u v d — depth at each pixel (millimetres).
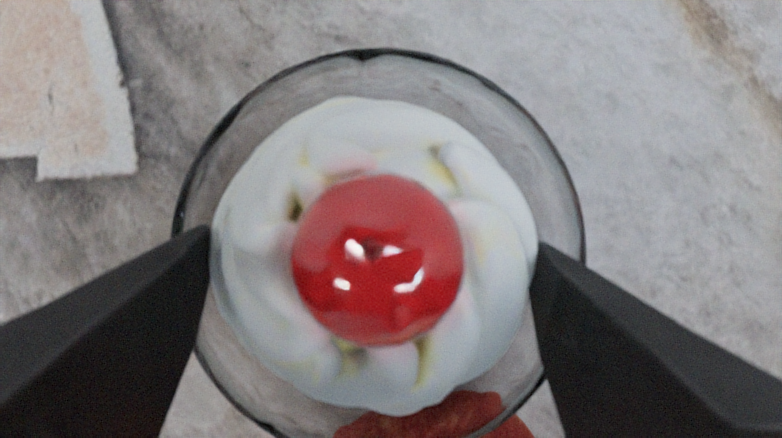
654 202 213
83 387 63
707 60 216
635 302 81
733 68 216
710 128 215
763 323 213
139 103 211
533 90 214
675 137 214
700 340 70
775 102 216
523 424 170
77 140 210
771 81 216
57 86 210
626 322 74
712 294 213
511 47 214
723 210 214
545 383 210
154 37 212
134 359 75
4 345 58
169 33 212
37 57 211
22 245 208
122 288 74
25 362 55
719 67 216
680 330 73
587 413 83
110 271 79
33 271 208
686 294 212
